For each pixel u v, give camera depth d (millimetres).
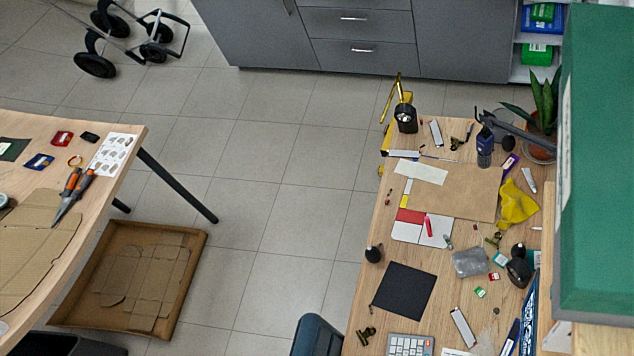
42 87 2779
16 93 2752
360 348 1277
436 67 2503
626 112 436
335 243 2235
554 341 688
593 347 474
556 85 1313
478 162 1360
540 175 1510
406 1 2134
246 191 2388
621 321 459
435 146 1578
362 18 2223
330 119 2583
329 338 1177
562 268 426
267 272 2179
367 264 1390
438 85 2669
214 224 2307
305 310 2089
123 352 1984
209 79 2767
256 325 2065
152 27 2809
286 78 2738
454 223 1442
